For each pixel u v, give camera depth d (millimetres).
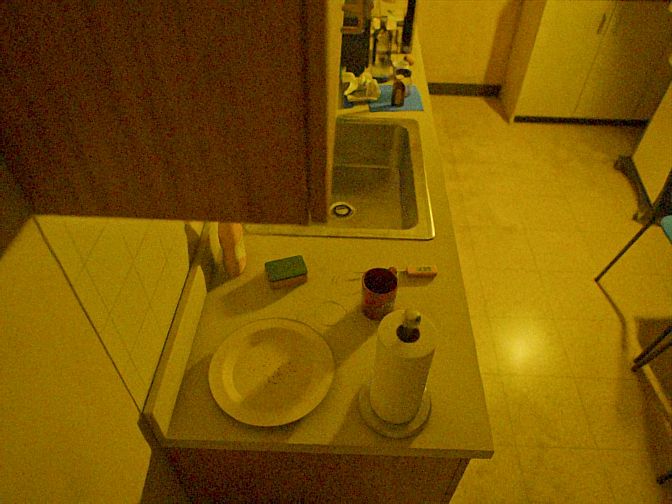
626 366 2148
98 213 547
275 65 424
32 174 512
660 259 2612
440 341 1115
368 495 1123
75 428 658
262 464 1016
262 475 1057
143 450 891
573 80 3241
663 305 2393
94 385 705
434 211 1427
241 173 504
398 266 1272
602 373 2121
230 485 1102
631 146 3359
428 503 1149
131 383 825
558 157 3246
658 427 1956
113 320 752
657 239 2719
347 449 955
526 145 3335
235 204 533
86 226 664
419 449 947
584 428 1945
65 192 528
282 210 537
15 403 534
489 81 3704
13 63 429
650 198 2798
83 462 681
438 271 1264
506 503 1743
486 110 3645
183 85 439
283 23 400
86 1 392
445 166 3144
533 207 2883
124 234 779
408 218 1561
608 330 2281
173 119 463
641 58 3130
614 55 3121
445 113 3600
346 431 962
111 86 442
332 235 1341
